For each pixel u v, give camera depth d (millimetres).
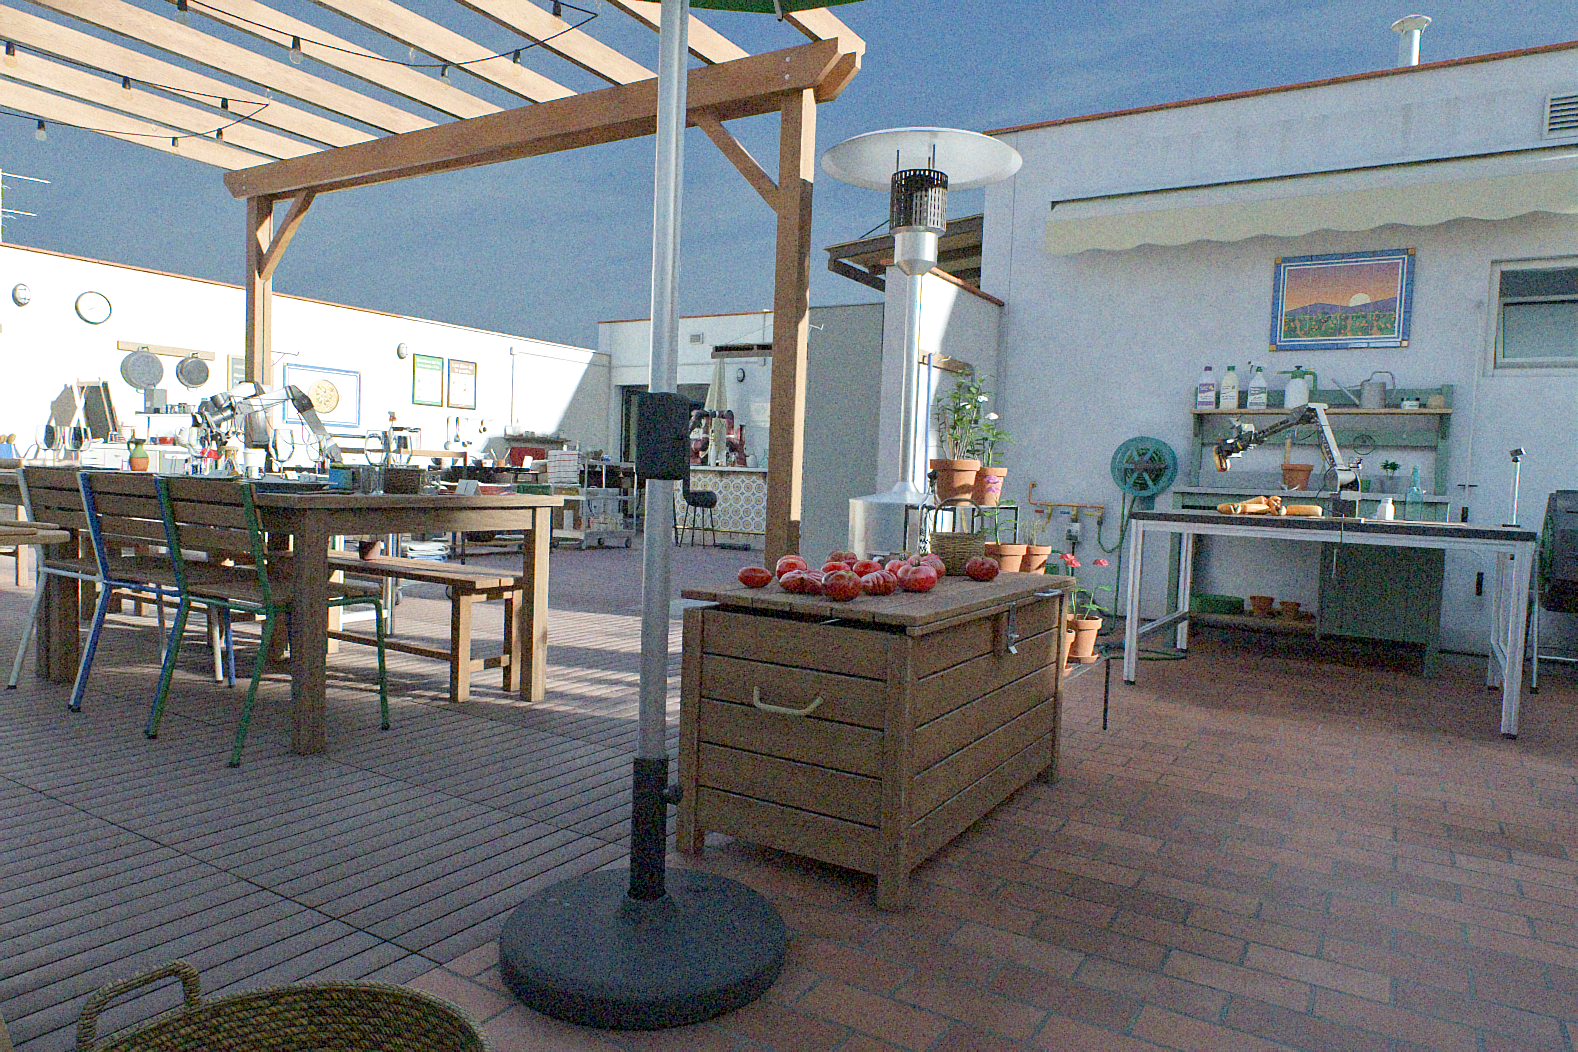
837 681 2054
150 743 2944
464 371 13159
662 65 1683
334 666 4127
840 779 2056
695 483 11797
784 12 2656
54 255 9116
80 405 9043
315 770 2751
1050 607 2781
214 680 3790
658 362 1704
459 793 2606
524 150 5128
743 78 4235
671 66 1677
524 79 4764
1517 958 1895
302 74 4919
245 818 2369
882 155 4096
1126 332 6073
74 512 3407
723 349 12769
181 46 4434
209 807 2433
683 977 1573
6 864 2057
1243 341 5735
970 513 6236
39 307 9044
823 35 4040
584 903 1819
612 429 15560
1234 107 5730
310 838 2260
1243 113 5706
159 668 3961
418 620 5394
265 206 6233
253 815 2390
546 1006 1564
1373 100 5373
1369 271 5392
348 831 2318
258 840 2237
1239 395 5695
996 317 6419
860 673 2026
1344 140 5448
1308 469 5357
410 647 3909
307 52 4382
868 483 5456
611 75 4522
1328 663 5137
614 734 3240
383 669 3166
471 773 2778
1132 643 4365
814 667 2082
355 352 11787
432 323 12684
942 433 3369
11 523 1519
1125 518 6103
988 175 4190
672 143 1685
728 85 4276
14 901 1892
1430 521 4623
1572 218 4946
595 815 2485
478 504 3341
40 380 9085
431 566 3910
